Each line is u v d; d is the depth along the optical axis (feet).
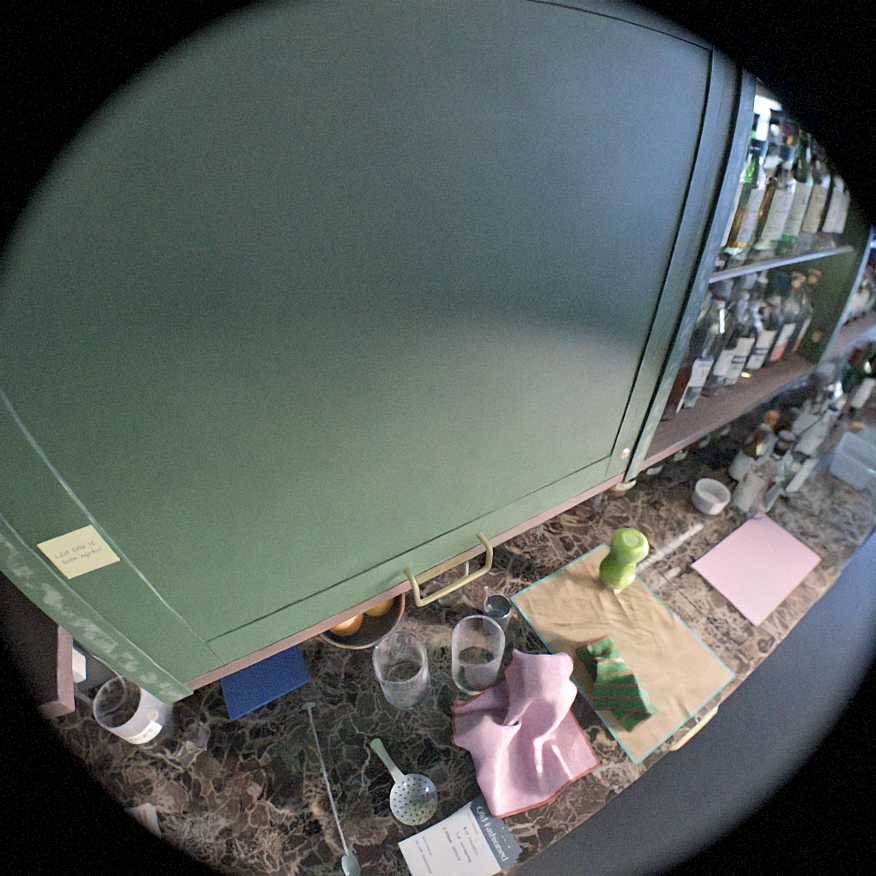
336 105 0.906
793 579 2.873
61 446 1.025
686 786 4.154
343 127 0.943
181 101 0.752
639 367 2.195
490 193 1.232
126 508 1.229
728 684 2.374
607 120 1.260
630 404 2.362
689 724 2.225
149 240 0.881
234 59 0.750
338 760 2.166
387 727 2.301
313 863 1.774
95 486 1.138
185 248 0.931
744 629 2.634
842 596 5.732
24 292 0.790
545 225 1.396
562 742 2.205
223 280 1.017
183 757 2.131
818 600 5.741
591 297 1.714
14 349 0.839
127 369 1.015
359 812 1.972
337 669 2.557
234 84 0.782
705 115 1.412
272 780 2.076
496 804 1.952
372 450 1.608
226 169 0.878
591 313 1.771
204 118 0.795
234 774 2.086
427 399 1.595
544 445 2.186
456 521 2.193
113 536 1.257
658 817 3.944
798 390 4.763
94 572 1.276
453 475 1.951
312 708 2.378
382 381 1.444
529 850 1.821
